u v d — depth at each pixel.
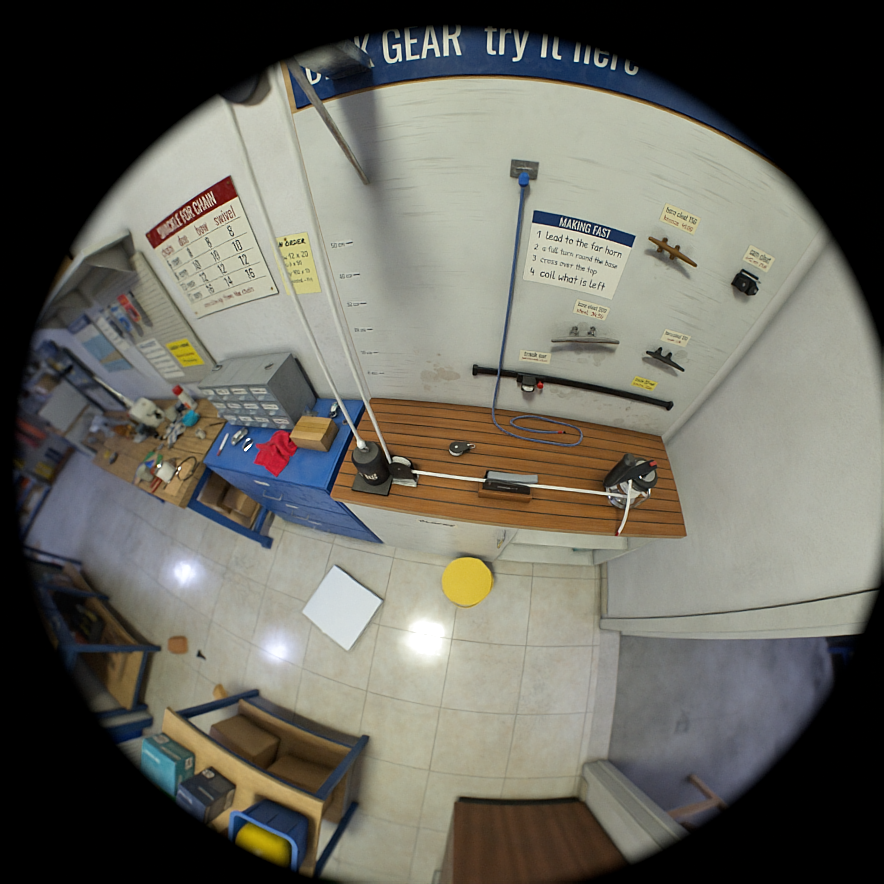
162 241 0.414
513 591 1.477
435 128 0.275
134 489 1.794
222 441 1.033
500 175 0.353
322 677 1.161
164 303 0.620
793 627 0.282
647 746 0.834
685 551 0.809
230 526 1.225
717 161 0.184
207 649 1.131
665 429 0.928
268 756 0.667
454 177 0.368
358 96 0.208
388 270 0.592
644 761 0.780
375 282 0.626
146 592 1.254
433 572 1.548
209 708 0.666
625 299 0.544
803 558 0.316
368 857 0.500
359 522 1.242
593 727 0.972
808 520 0.323
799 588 0.305
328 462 0.960
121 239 0.336
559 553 1.499
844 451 0.239
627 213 0.356
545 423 1.000
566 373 0.819
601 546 1.124
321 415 1.091
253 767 0.449
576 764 0.849
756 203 0.206
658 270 0.443
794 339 0.351
